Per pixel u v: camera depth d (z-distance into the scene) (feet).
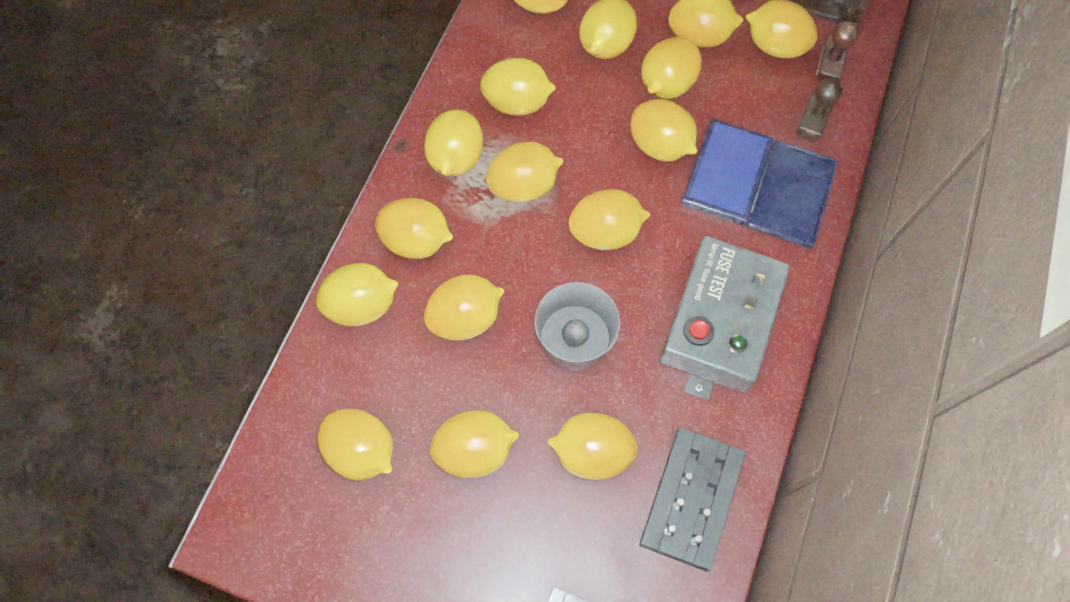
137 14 6.877
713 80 3.082
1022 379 1.245
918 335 1.797
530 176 2.733
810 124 2.944
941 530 1.339
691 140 2.822
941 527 1.343
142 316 5.903
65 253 6.083
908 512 1.503
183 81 6.629
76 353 5.803
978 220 1.673
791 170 2.933
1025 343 1.277
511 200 2.805
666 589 2.437
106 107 6.544
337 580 2.448
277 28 6.814
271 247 6.095
